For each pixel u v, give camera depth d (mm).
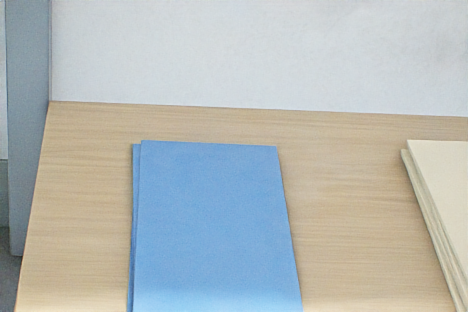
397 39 1154
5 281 1139
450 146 1031
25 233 1165
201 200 938
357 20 1141
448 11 1143
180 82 1161
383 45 1156
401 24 1146
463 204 944
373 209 965
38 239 887
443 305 853
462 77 1180
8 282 1138
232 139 1053
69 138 1030
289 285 844
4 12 1111
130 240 895
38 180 963
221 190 955
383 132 1088
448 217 924
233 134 1061
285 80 1167
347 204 968
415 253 911
